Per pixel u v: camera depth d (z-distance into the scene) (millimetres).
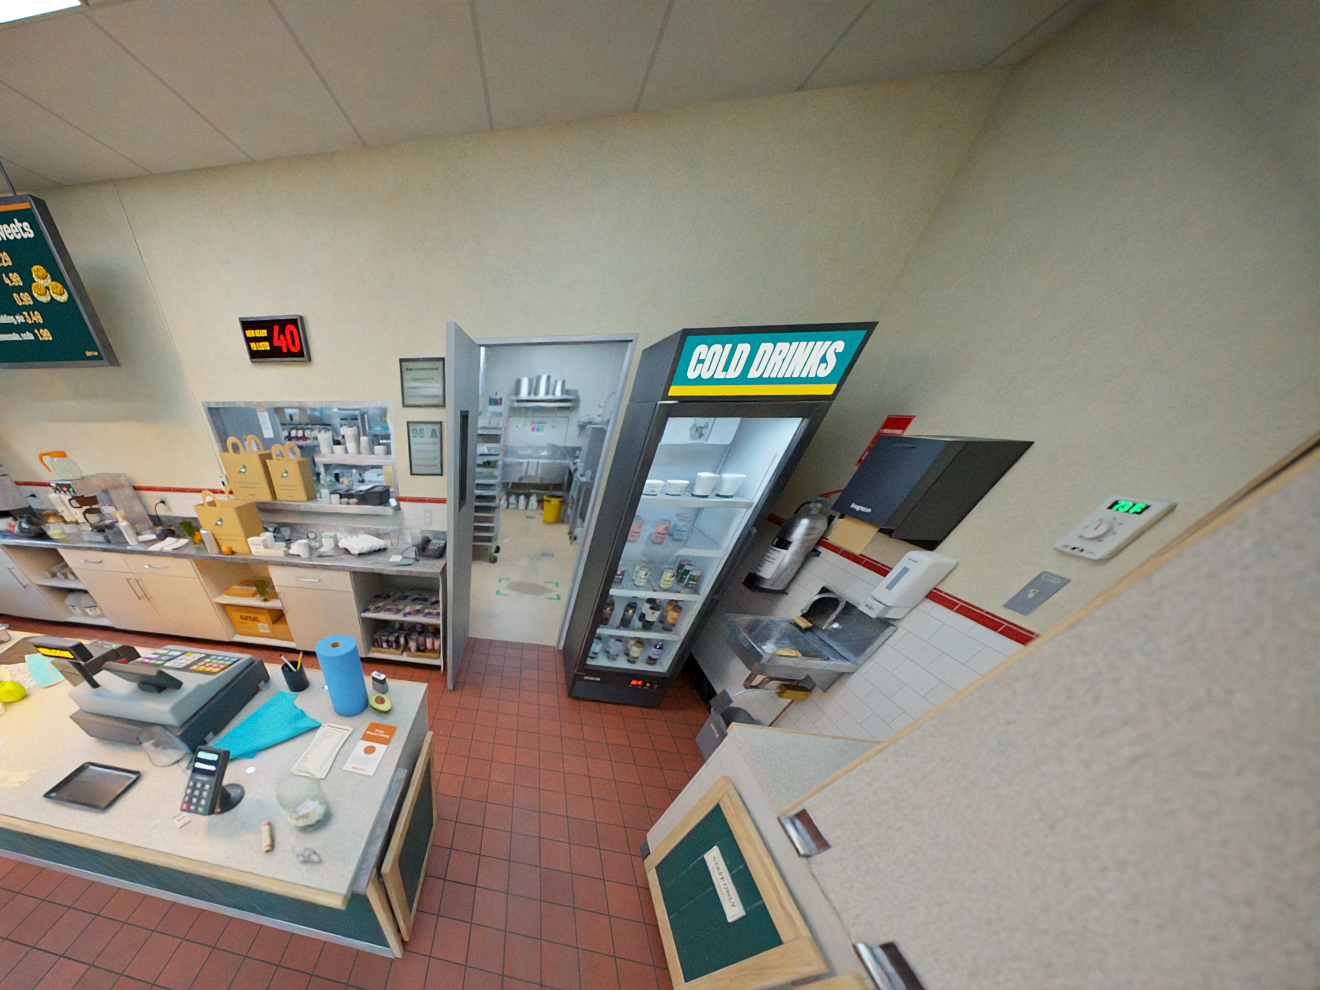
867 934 668
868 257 1527
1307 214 711
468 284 1815
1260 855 358
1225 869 373
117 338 2278
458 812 1881
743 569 2323
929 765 627
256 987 1315
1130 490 877
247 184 1745
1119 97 978
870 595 1479
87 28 1099
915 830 629
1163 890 403
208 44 1148
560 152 1511
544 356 6278
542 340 1891
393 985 1319
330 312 1991
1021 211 1154
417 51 1173
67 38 1129
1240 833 369
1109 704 461
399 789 1004
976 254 1263
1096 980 432
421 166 1606
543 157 1527
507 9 1049
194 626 3037
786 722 1822
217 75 1256
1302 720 352
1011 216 1178
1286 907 343
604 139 1470
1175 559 435
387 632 2916
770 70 1242
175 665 1161
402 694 1286
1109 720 458
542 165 1541
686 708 2525
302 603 2637
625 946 1413
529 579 4417
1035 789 507
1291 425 701
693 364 1359
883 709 1373
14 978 1337
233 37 1127
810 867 831
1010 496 1092
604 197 1562
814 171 1423
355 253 1824
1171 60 900
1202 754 396
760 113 1367
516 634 3351
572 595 2791
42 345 1934
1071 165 1054
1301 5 745
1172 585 434
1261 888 355
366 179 1662
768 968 857
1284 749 357
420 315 1925
